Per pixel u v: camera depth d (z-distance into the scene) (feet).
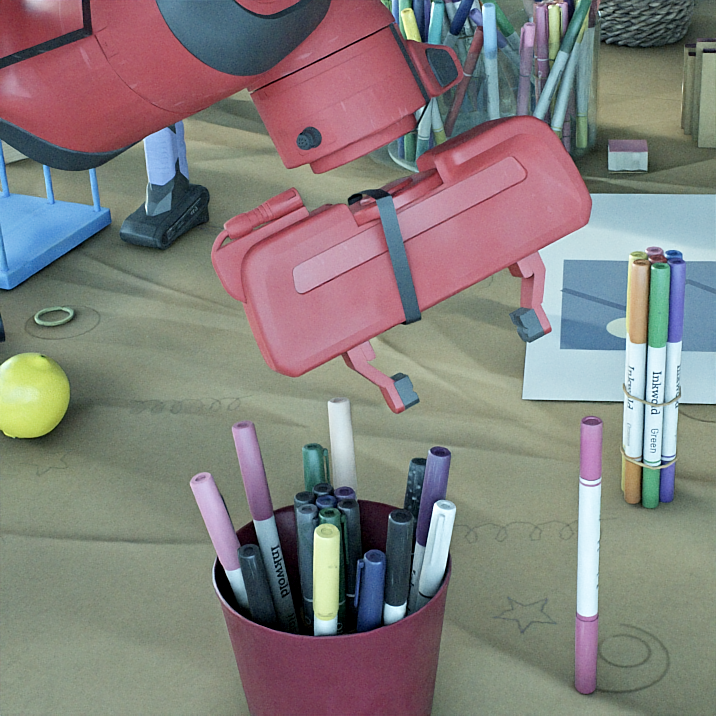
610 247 4.945
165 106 2.540
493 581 3.429
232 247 2.787
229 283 2.791
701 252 4.874
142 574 3.519
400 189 2.804
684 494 3.694
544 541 3.553
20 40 2.582
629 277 3.460
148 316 4.683
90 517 3.735
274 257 2.758
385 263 2.806
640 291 3.414
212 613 3.379
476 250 2.842
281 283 2.766
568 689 3.102
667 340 3.475
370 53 2.687
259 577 2.654
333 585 2.591
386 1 5.505
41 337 4.596
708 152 5.638
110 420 4.142
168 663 3.237
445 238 2.827
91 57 2.496
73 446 4.033
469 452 3.909
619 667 3.153
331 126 2.692
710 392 4.103
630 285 3.464
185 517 3.715
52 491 3.846
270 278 2.760
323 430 4.040
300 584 3.053
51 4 2.542
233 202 5.446
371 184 5.530
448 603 3.368
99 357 4.464
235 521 3.689
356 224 2.787
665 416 3.561
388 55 2.710
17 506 3.794
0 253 4.859
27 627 3.368
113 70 2.490
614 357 4.299
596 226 5.095
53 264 5.056
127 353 4.478
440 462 2.720
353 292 2.797
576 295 4.651
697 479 3.748
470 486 3.771
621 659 3.175
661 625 3.265
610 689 3.096
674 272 3.393
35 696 3.165
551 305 4.602
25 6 2.599
